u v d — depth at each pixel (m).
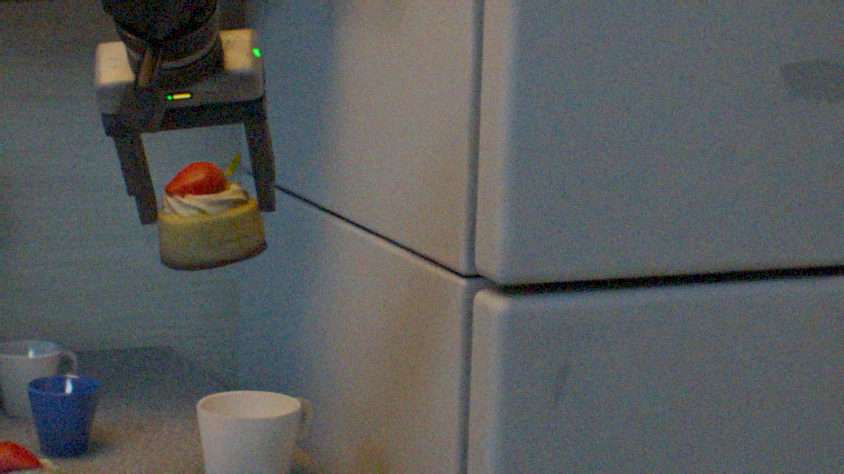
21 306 2.123
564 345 1.636
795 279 1.719
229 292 2.207
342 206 1.889
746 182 1.673
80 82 2.104
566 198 1.613
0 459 1.564
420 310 1.740
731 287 1.691
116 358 2.111
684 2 1.621
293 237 2.009
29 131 2.093
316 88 1.934
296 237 2.001
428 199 1.715
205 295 2.197
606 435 1.665
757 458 1.726
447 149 1.676
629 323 1.655
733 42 1.645
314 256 1.959
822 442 1.748
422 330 1.738
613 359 1.655
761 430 1.722
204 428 1.706
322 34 1.914
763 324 1.704
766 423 1.723
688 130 1.644
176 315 2.189
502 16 1.575
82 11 2.092
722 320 1.688
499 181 1.596
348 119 1.866
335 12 1.882
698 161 1.652
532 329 1.622
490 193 1.607
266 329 2.091
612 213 1.631
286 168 2.017
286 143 2.014
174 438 1.844
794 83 1.673
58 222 2.122
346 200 1.879
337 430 1.926
